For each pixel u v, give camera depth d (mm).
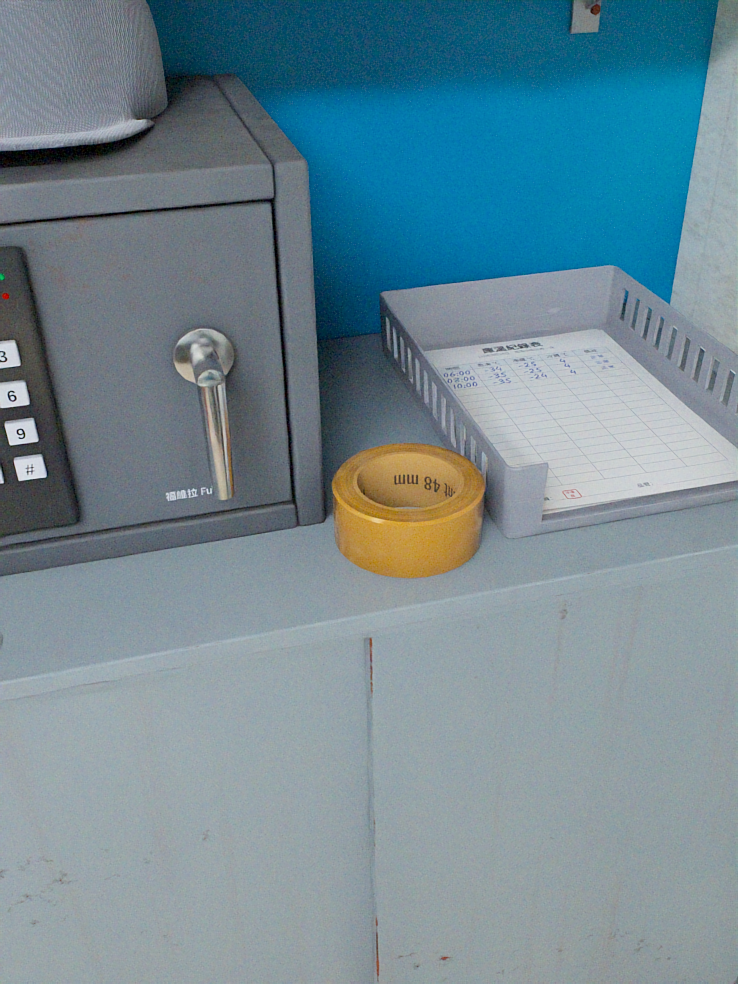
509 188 993
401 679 701
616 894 928
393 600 665
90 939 796
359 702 733
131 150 620
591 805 842
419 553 671
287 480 714
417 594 670
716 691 803
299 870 820
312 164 929
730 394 842
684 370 906
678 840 906
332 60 884
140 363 637
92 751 689
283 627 643
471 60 916
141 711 682
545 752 787
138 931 807
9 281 578
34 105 628
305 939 873
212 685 686
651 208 1047
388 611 657
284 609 659
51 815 712
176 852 768
